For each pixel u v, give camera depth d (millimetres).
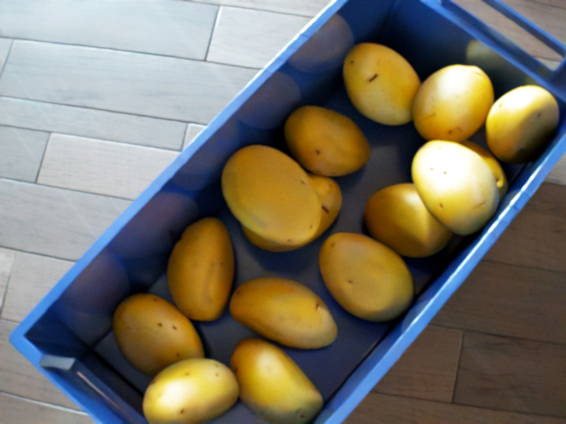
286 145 687
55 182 684
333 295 614
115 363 636
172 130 695
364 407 624
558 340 635
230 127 539
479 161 557
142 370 595
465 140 631
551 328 638
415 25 658
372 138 687
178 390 523
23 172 687
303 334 580
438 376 629
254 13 728
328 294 649
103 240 500
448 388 626
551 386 624
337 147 613
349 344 637
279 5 730
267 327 582
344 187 675
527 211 668
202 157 535
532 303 645
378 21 651
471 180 540
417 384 628
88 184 682
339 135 616
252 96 530
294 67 559
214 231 603
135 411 541
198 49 718
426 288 630
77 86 710
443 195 541
